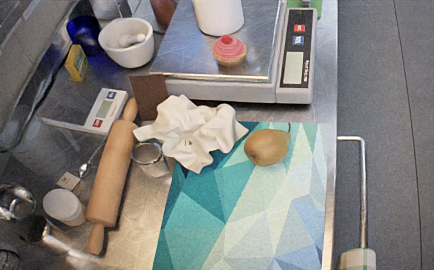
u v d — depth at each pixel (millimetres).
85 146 866
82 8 1229
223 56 904
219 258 659
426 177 1684
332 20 1195
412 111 1981
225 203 760
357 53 2310
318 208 749
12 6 552
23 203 721
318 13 1199
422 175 1694
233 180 804
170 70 921
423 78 2145
